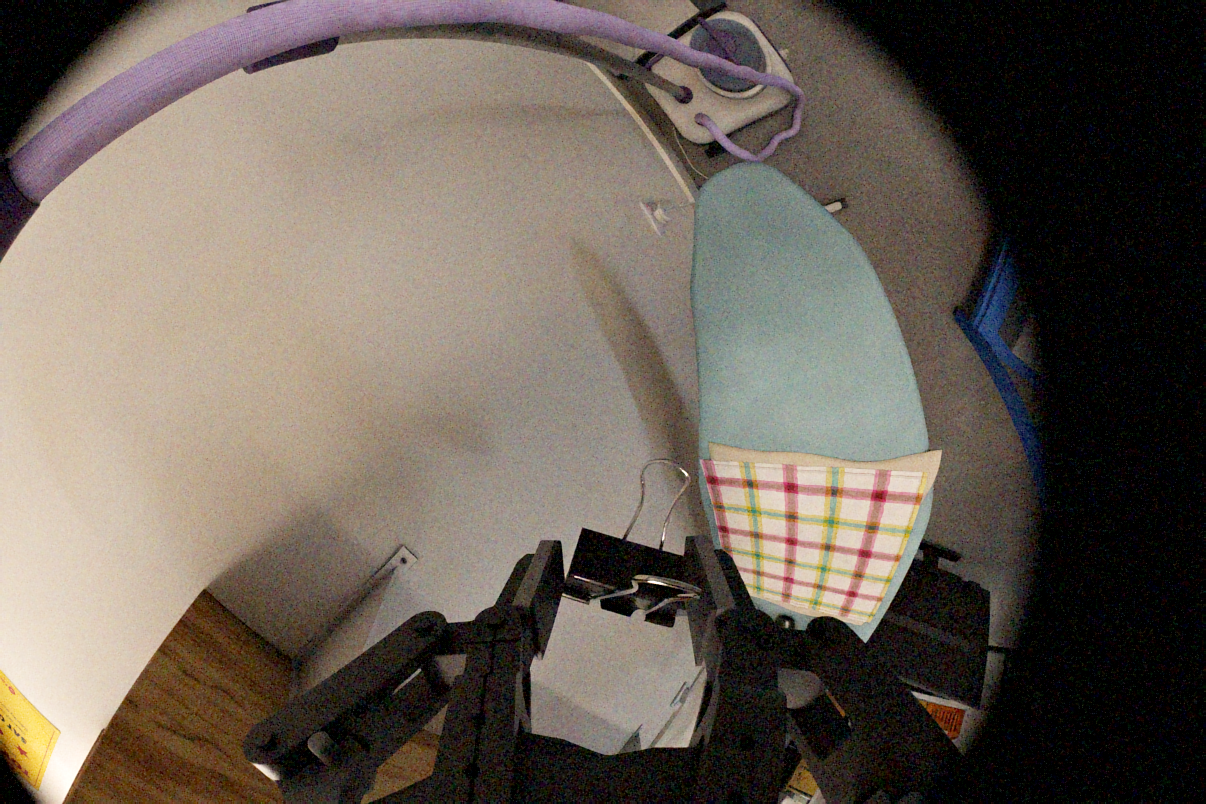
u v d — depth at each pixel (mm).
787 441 246
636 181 482
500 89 320
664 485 494
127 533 159
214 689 124
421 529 296
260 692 159
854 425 170
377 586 269
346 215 244
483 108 307
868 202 261
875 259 338
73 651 102
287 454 236
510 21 75
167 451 182
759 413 258
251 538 220
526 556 105
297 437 240
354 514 265
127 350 154
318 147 217
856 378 149
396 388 281
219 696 122
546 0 63
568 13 72
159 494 178
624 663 478
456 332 307
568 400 379
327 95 206
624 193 455
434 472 301
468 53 286
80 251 103
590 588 105
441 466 304
